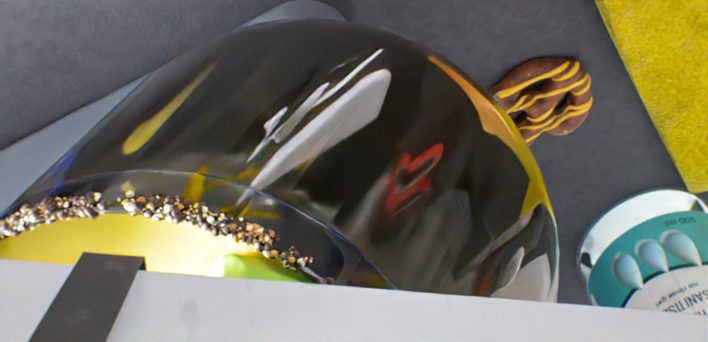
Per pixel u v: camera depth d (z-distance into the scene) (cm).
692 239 54.7
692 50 51.2
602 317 10.5
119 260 10.5
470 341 9.8
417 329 10.0
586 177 56.2
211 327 9.6
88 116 46.2
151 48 46.3
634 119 54.6
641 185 57.4
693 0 49.5
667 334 10.3
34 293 9.9
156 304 10.0
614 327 10.4
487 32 49.5
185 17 45.8
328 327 9.8
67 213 15.6
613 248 56.1
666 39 50.5
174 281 10.4
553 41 50.6
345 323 9.9
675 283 53.2
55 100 46.8
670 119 53.5
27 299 9.8
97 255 10.6
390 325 10.0
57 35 45.0
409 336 9.8
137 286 10.3
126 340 9.3
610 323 10.4
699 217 55.9
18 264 10.5
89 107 46.5
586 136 54.5
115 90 46.8
